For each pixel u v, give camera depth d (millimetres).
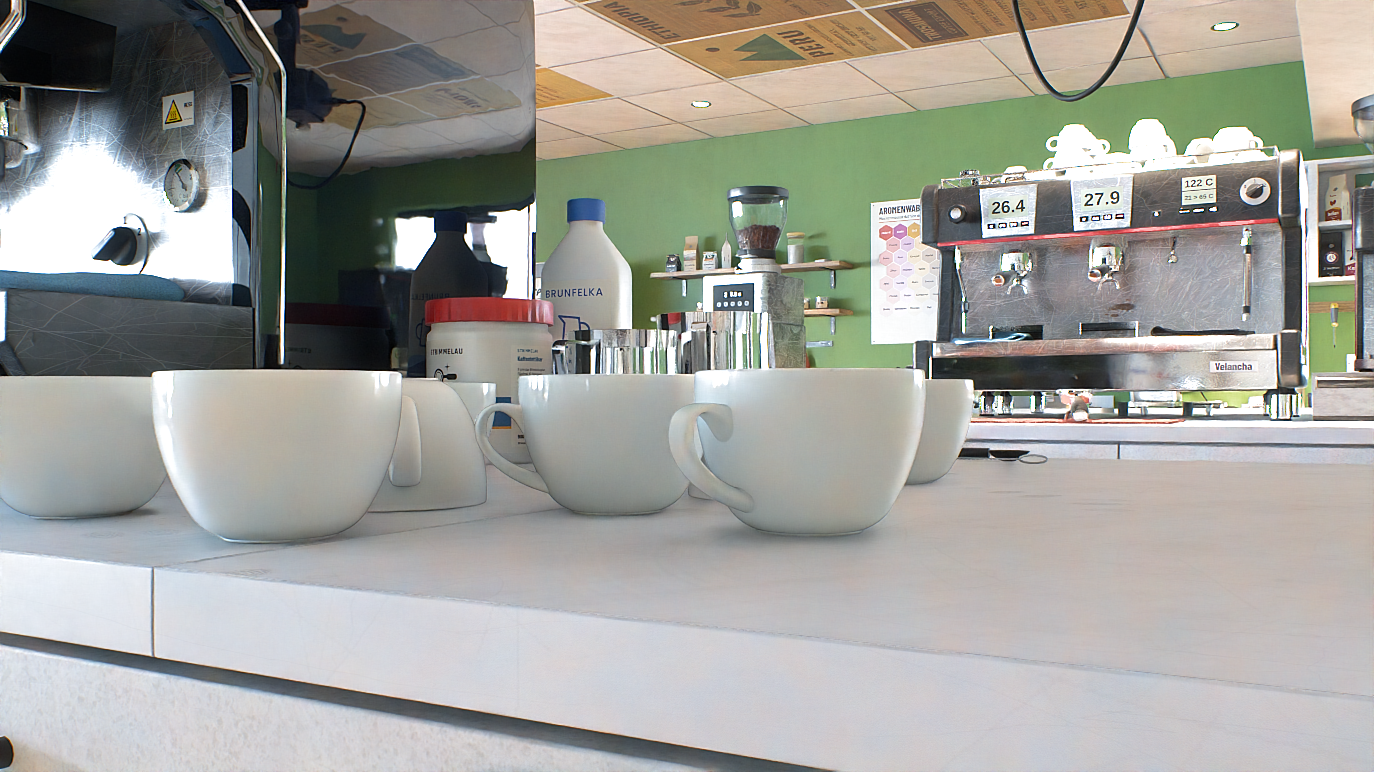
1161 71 5512
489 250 1180
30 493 527
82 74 961
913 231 6268
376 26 1039
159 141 988
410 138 1076
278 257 945
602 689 295
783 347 3315
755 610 301
